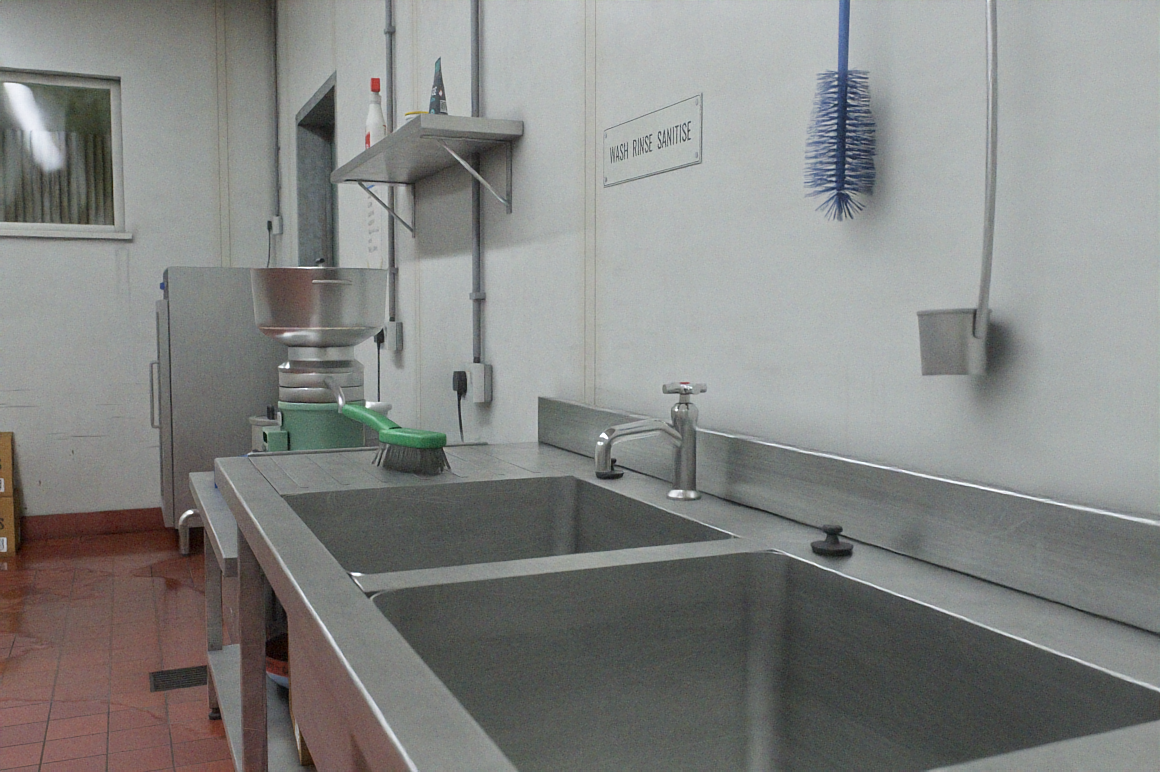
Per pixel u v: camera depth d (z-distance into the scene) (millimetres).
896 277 1156
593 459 1819
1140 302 880
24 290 5281
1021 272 996
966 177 1057
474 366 2411
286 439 2478
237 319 4990
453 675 997
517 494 1614
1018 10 990
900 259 1149
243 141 5648
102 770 2662
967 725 875
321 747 1233
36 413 5338
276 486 1535
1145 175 873
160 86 5468
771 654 1125
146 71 5438
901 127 1142
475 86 2430
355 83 3728
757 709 1131
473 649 1004
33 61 5231
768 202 1380
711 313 1521
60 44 5274
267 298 2421
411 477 1620
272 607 3235
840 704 1030
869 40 1187
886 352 1175
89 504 5463
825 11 1259
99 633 3794
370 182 2973
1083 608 896
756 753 1133
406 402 3180
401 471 1681
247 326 5010
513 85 2251
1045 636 828
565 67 1989
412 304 3083
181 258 5563
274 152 5504
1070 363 947
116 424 5489
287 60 5177
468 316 2588
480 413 2522
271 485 1556
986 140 972
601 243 1862
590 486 1579
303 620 936
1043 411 976
